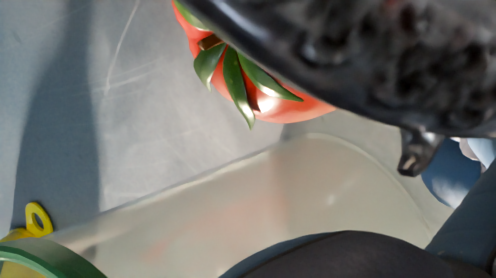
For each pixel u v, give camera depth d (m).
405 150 0.092
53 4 0.430
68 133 0.462
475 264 0.141
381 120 0.086
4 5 0.454
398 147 0.336
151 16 0.391
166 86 0.403
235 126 0.385
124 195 0.453
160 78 0.403
